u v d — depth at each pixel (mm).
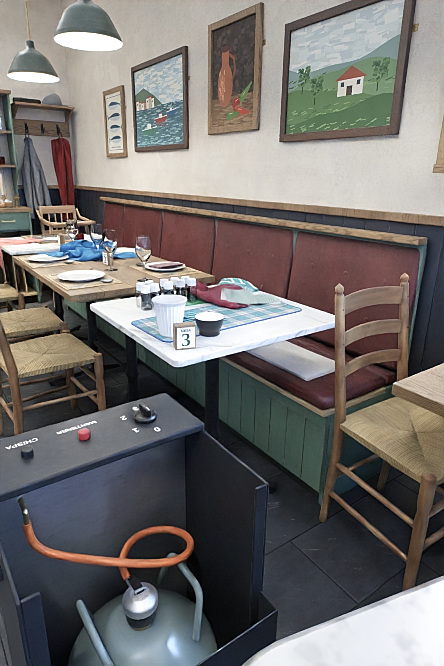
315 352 2015
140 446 871
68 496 894
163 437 899
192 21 2651
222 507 941
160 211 3277
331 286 2037
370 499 1793
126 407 1008
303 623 1293
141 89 3262
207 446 947
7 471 787
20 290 4440
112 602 939
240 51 2343
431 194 1663
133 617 811
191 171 2942
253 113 2329
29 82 4282
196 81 2724
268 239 2357
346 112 1884
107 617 875
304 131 2087
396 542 1584
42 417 2354
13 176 4325
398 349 1637
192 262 2967
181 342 1249
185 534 966
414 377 1110
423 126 1643
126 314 1568
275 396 1826
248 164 2469
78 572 960
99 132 4048
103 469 925
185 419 962
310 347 2073
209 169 2775
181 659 822
